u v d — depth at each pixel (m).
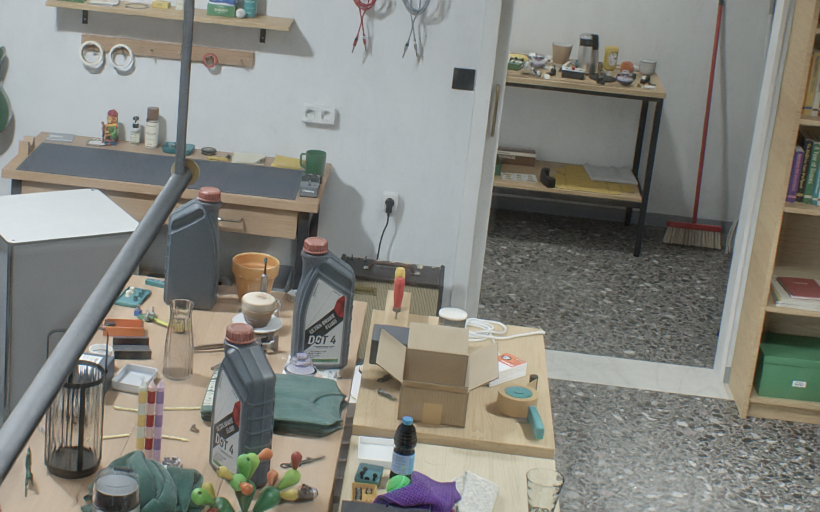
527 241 7.773
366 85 6.074
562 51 7.728
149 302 4.517
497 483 3.715
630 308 6.993
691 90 7.991
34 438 3.645
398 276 4.466
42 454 3.573
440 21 5.974
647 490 5.322
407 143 6.124
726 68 7.942
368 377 4.192
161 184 5.695
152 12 5.900
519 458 3.852
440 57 6.014
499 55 6.031
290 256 6.307
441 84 6.044
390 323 4.392
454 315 4.382
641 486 5.346
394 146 6.133
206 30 6.074
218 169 5.938
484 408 4.067
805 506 5.310
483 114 6.049
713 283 7.413
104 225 4.838
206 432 3.752
